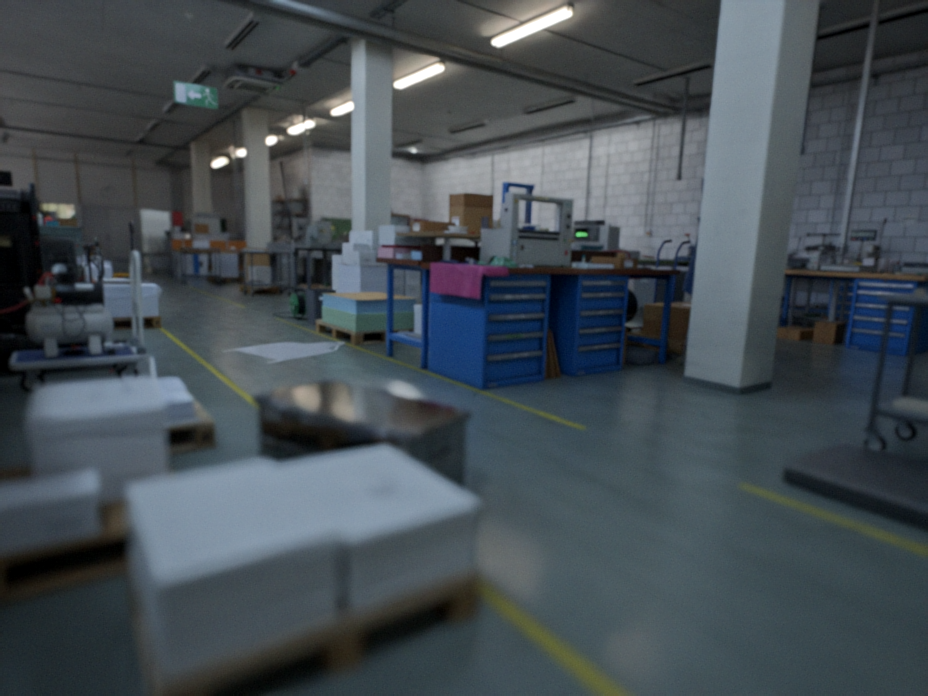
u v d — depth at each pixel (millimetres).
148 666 1281
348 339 6002
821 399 4072
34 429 1679
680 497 2325
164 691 1073
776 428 3329
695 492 2380
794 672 1356
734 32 3934
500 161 16325
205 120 14953
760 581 1736
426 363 4651
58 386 2072
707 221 4199
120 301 6101
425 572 1417
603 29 8035
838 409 3810
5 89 12466
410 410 2180
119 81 11526
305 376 4243
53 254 4145
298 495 1425
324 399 2295
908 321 6062
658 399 3914
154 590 1071
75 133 17457
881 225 8993
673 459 2760
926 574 1807
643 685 1299
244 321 7111
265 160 13533
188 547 1165
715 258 4170
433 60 9597
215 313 7811
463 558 1482
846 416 3642
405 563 1376
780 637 1480
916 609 1621
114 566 1667
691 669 1354
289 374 4291
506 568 1760
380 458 1766
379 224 8882
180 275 14575
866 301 6387
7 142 19587
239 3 6976
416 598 1388
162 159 21489
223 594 1129
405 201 19540
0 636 1387
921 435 3288
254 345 5461
